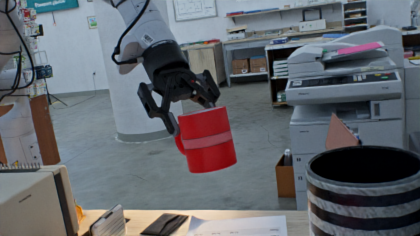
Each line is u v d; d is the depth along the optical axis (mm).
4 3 986
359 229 491
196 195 3550
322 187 510
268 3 8521
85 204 3678
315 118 2524
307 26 7952
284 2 8434
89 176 4385
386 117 2366
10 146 1229
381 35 3098
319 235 536
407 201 480
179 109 5650
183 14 9037
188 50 8525
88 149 5413
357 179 615
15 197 733
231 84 8919
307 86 2415
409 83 3145
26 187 762
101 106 8407
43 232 795
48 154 4656
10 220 720
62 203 852
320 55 2499
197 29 9049
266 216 957
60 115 8039
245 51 8893
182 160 4489
